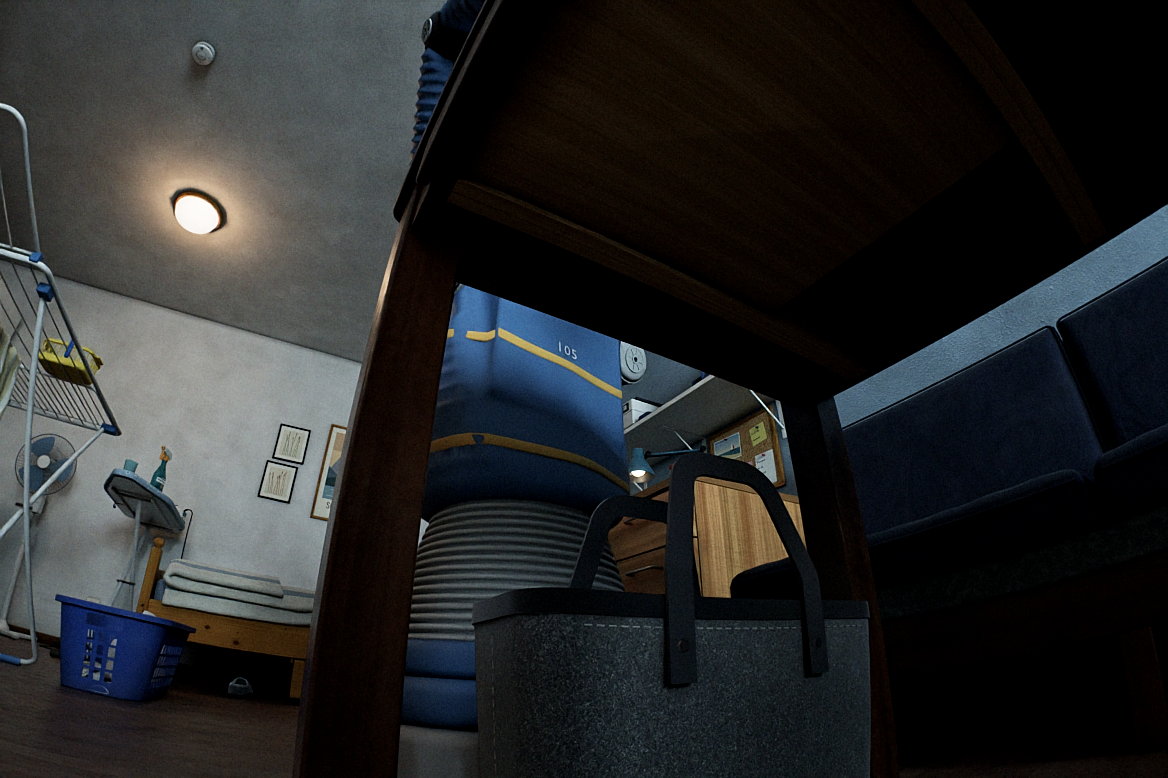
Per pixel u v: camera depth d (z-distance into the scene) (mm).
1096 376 934
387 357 474
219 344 3606
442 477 872
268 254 3062
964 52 348
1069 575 588
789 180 503
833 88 408
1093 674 849
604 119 452
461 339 968
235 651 2855
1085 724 681
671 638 338
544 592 327
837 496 750
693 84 418
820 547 746
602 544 516
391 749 336
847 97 414
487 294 1062
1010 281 608
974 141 434
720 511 1456
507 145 478
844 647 412
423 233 559
